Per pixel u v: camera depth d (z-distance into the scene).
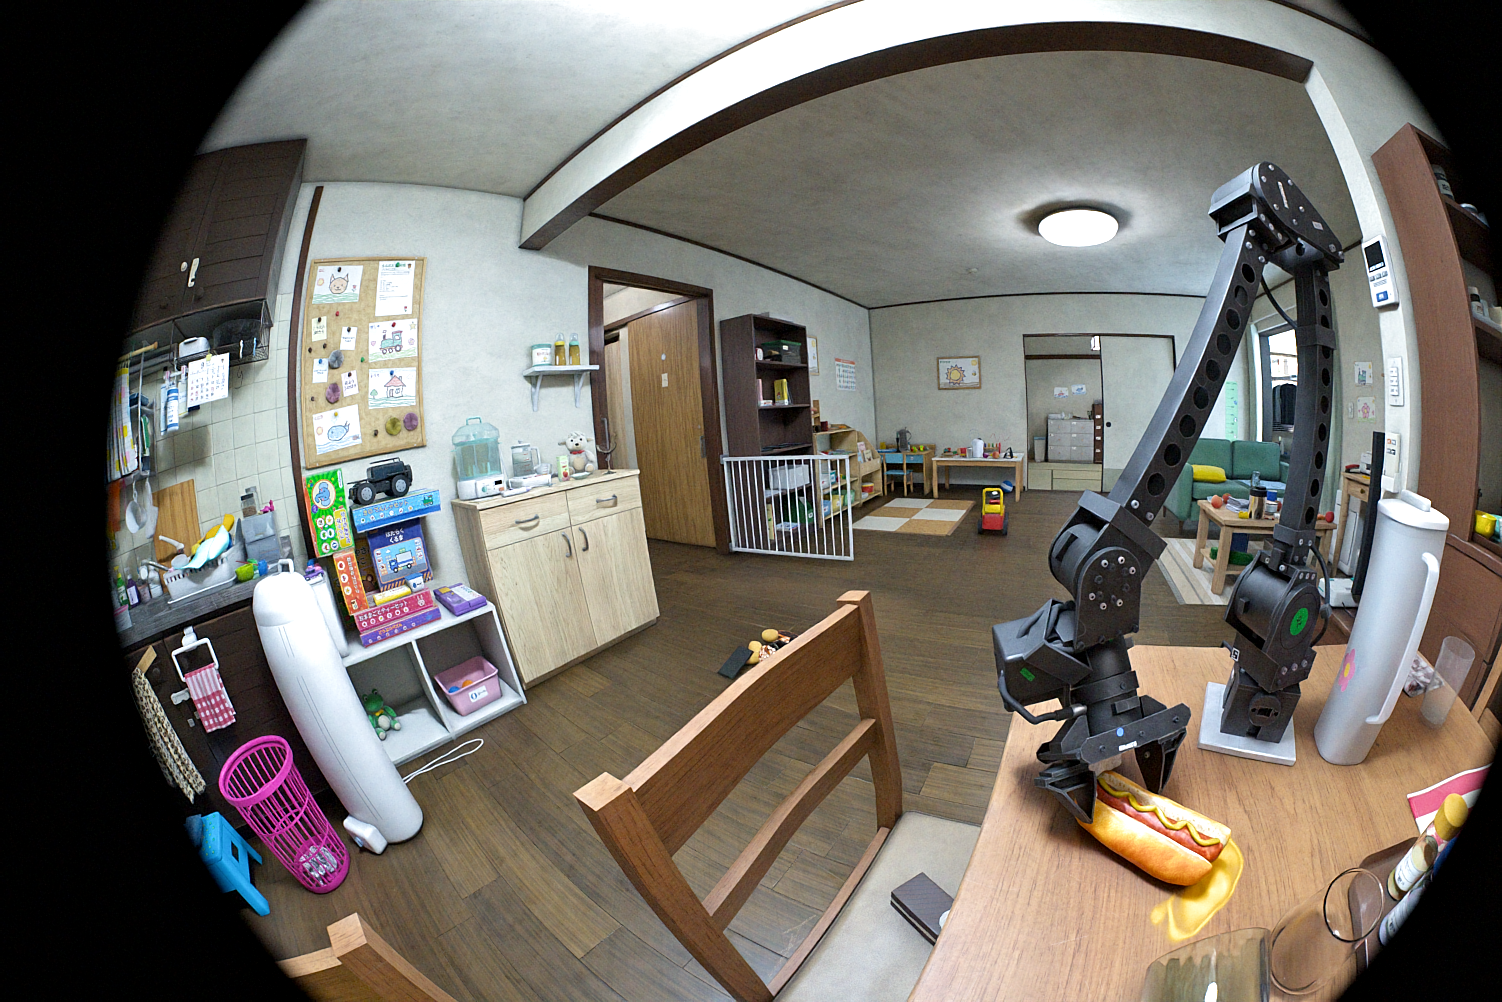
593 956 0.523
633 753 1.279
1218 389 0.256
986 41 0.707
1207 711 0.355
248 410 0.644
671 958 0.565
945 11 0.680
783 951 0.612
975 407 5.279
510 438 1.879
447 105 0.759
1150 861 0.198
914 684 1.655
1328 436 0.234
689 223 2.537
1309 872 0.105
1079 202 2.154
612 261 2.294
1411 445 0.373
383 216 1.031
